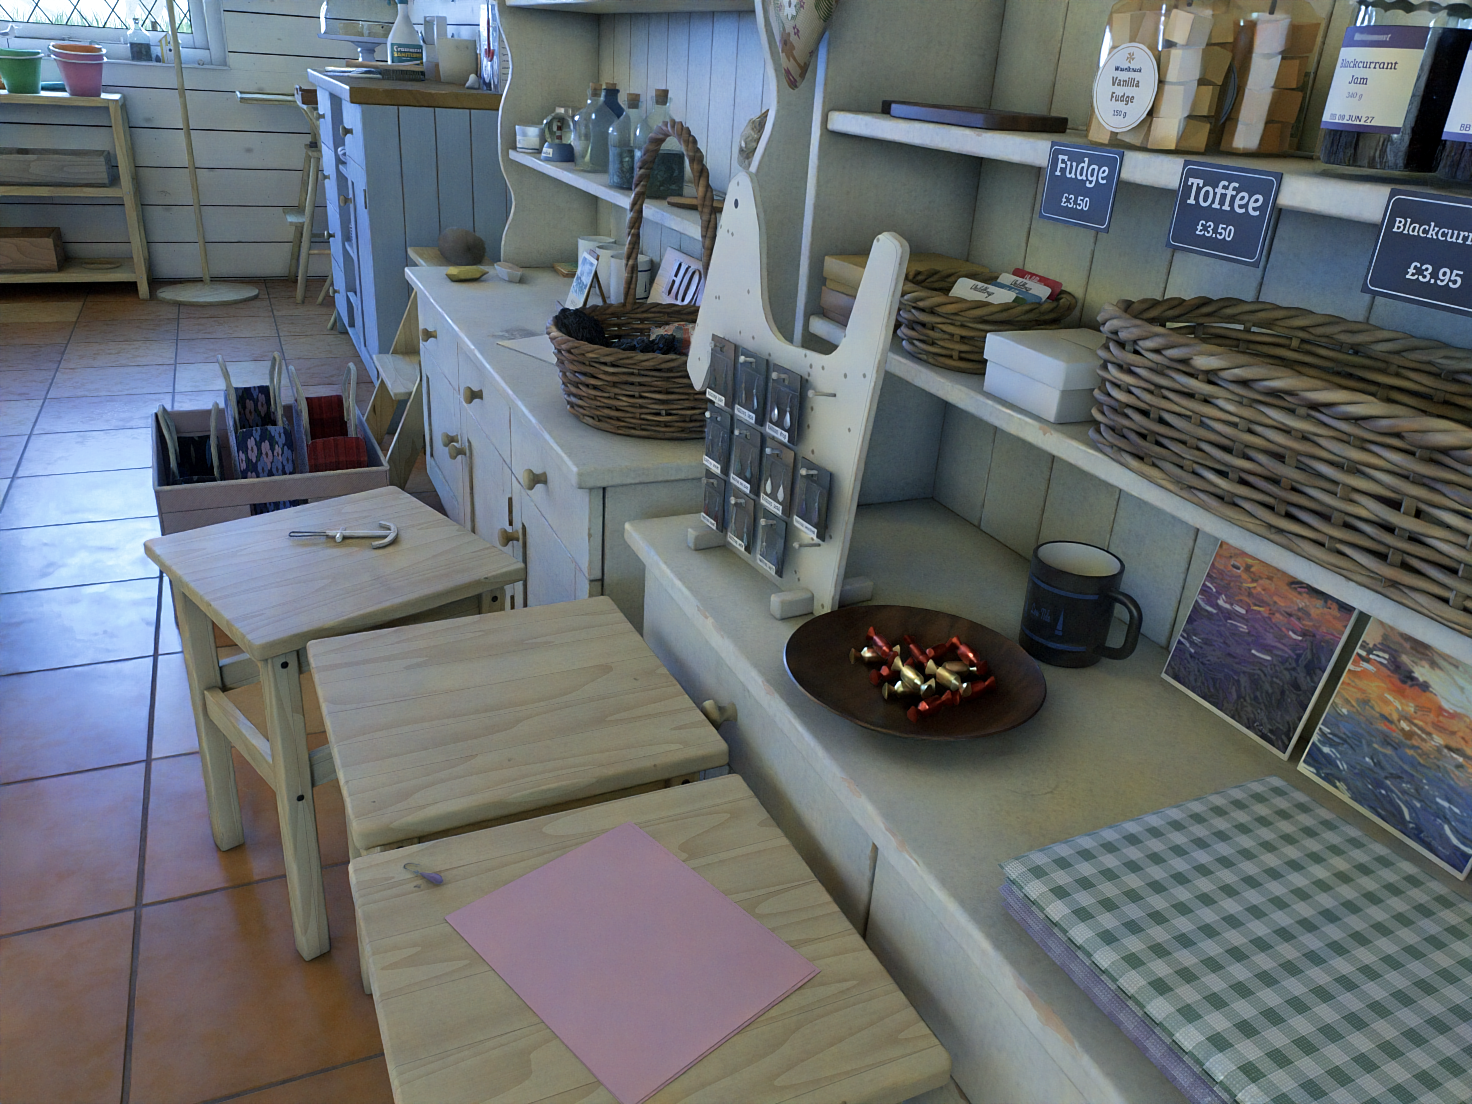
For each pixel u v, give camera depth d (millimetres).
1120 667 1015
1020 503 1226
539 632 1171
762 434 1105
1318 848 718
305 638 1145
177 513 1954
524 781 933
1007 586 1161
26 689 1810
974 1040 745
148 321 4055
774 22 1100
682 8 1770
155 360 3598
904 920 814
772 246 1315
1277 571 908
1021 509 1226
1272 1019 583
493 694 1054
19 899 1383
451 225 2919
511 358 1763
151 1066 1174
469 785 923
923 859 750
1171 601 1037
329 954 1331
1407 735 805
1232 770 872
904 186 1196
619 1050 687
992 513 1275
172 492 1936
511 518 1780
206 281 4467
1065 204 822
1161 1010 586
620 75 2252
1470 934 653
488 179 2911
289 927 1367
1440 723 786
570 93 2372
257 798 1591
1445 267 571
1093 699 959
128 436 2931
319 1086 1165
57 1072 1161
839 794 839
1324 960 626
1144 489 783
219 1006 1251
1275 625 906
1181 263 981
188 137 4245
